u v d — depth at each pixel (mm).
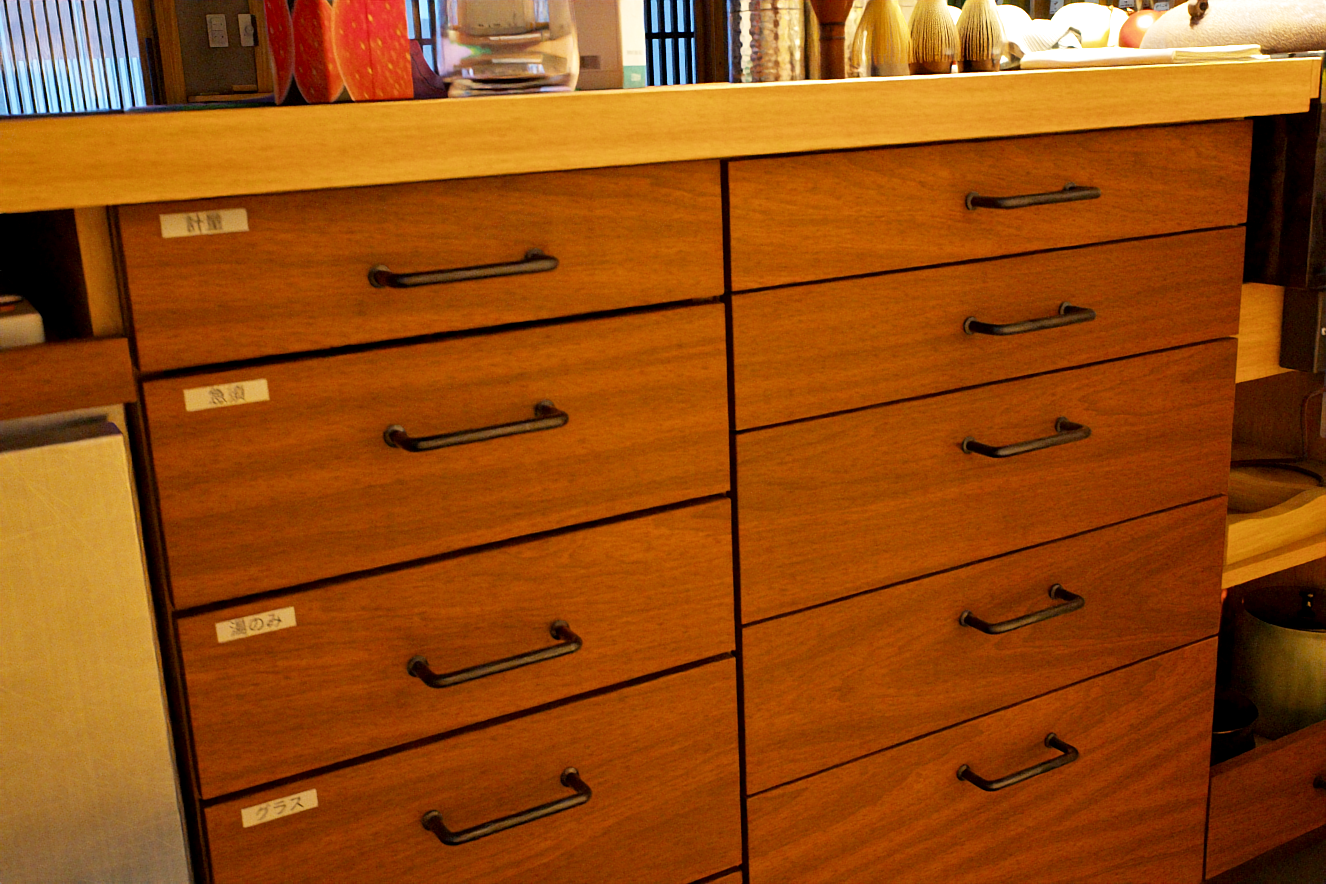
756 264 1010
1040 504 1216
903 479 1127
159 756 859
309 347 854
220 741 877
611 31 1255
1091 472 1241
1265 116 1283
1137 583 1305
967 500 1169
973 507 1174
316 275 847
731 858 1117
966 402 1145
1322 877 1611
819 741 1139
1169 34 1469
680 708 1059
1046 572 1238
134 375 824
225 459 842
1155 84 1127
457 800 975
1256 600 1704
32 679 810
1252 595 1722
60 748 827
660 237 965
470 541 938
